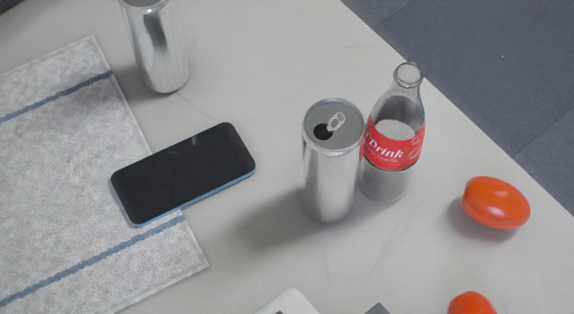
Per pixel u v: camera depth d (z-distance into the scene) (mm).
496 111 1945
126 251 806
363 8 2102
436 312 777
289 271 799
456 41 2049
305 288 791
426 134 875
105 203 832
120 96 896
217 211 832
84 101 894
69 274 794
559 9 2100
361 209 832
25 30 949
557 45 2042
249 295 788
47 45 938
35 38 943
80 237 814
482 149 865
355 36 939
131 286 788
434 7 2103
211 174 841
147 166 846
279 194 841
